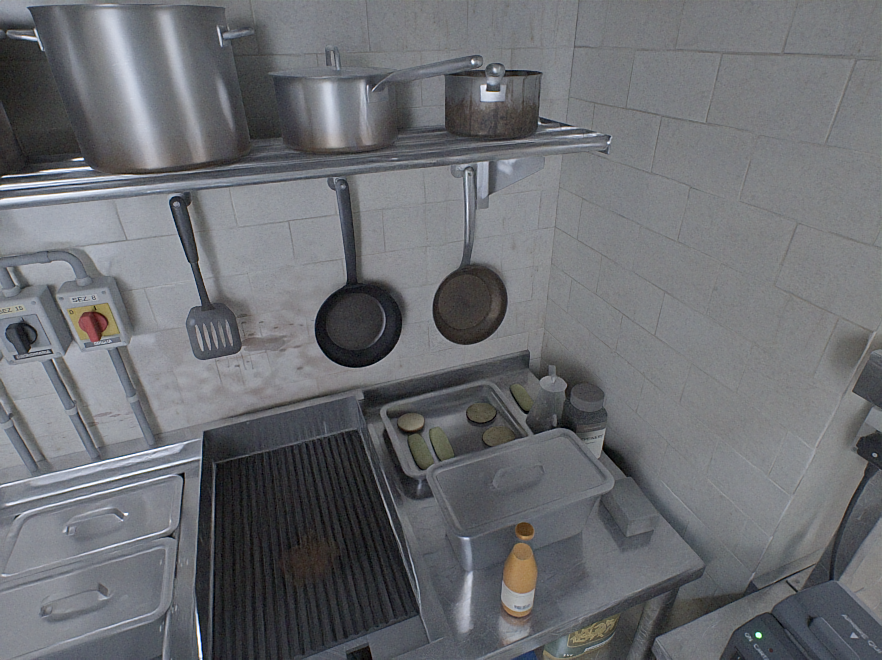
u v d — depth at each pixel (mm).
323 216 1078
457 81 875
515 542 922
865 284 643
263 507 1074
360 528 1033
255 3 861
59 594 877
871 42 587
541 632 842
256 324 1141
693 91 829
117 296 983
